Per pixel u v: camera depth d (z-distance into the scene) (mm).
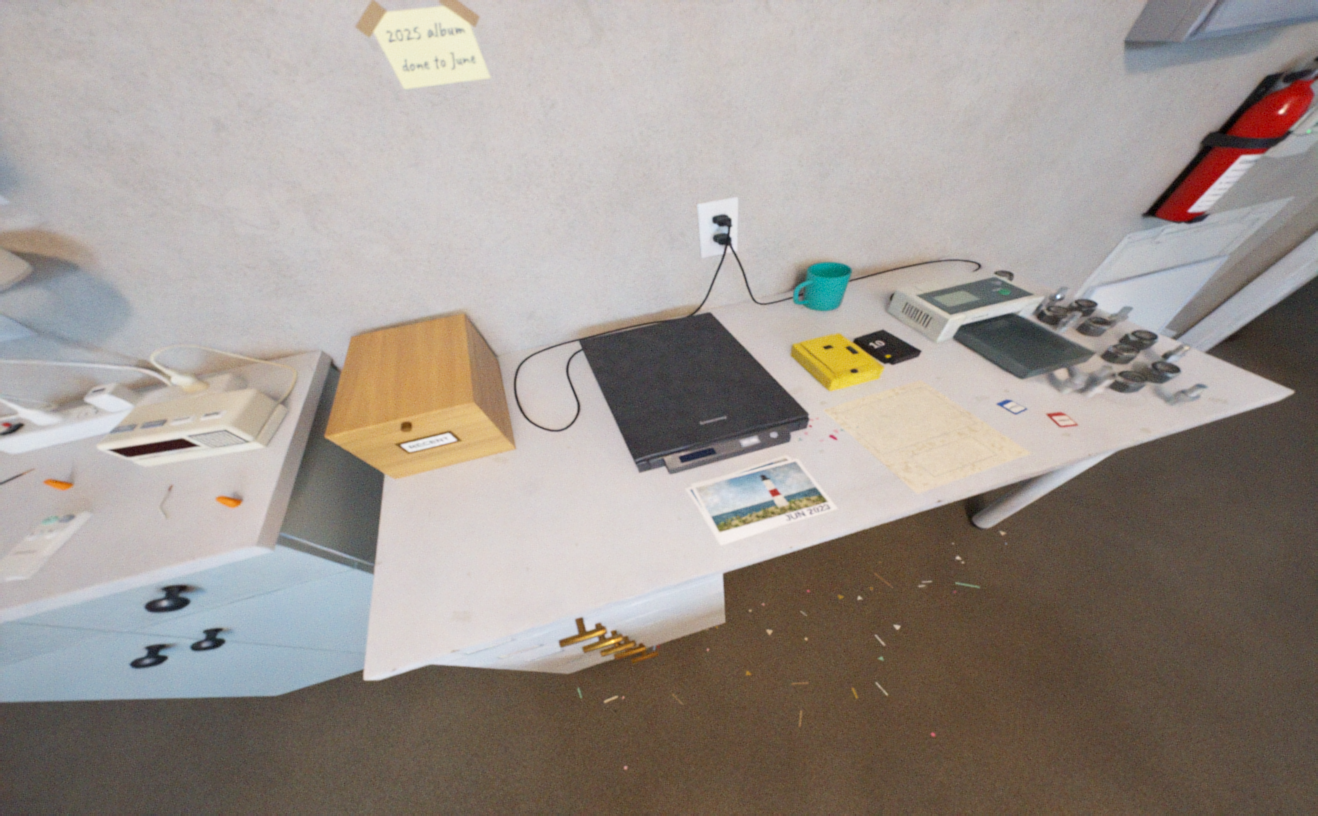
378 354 649
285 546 503
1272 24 653
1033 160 834
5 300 547
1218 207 1137
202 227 544
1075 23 645
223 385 623
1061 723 898
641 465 585
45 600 428
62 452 590
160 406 553
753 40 548
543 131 564
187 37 417
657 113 585
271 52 440
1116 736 876
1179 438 1388
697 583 598
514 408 730
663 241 748
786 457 604
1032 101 730
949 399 660
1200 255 1311
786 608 1109
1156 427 591
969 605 1078
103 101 435
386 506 602
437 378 593
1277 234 1322
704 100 588
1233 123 900
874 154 727
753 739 921
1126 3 642
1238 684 921
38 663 559
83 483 543
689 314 900
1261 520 1173
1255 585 1058
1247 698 903
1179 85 788
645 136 604
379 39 454
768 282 897
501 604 488
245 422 540
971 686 957
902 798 836
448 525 571
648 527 544
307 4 421
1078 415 618
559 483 606
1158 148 902
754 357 715
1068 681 949
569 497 587
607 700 994
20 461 583
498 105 528
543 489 601
